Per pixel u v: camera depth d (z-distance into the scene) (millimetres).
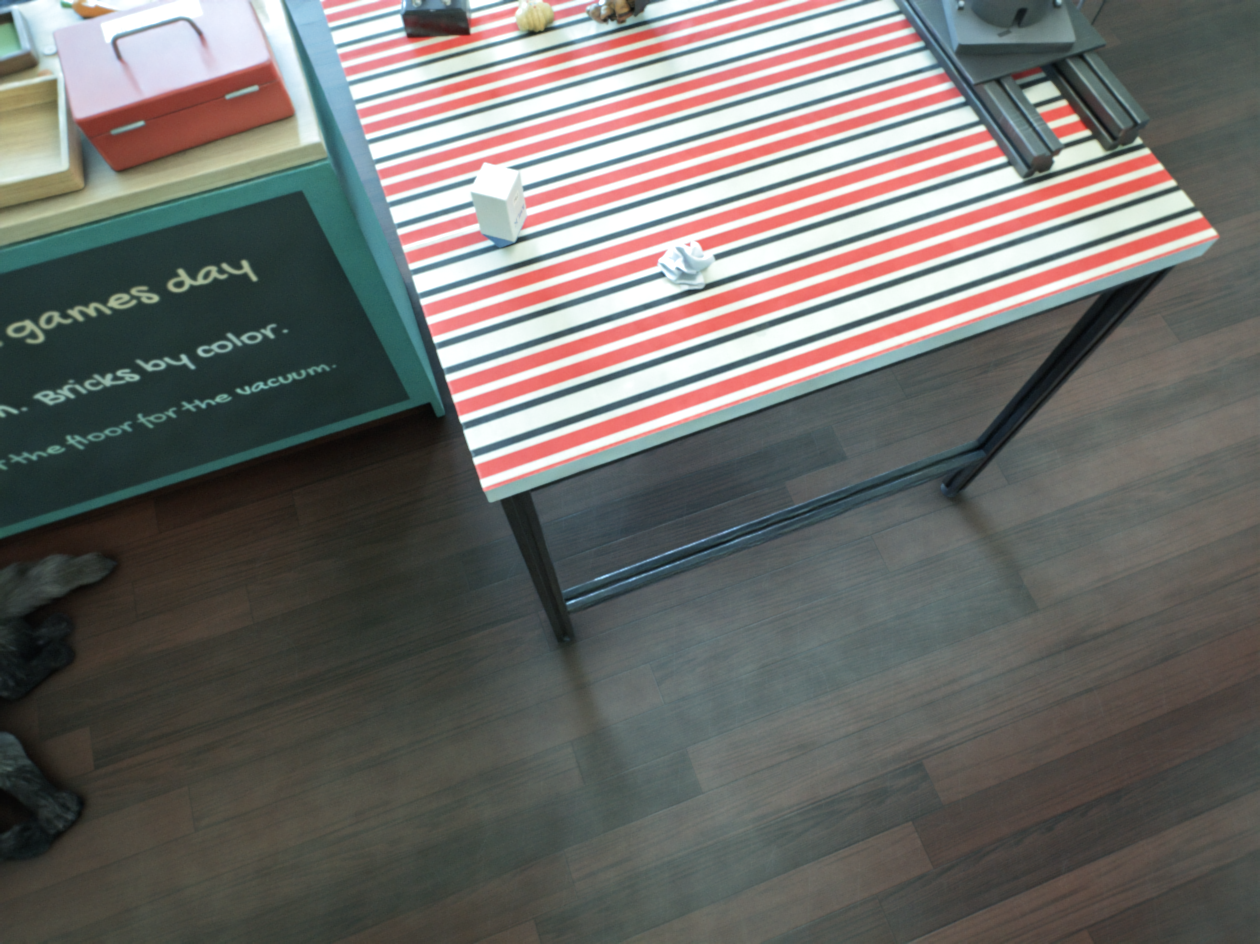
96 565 1653
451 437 1795
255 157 1091
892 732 1552
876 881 1455
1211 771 1523
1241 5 2302
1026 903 1440
